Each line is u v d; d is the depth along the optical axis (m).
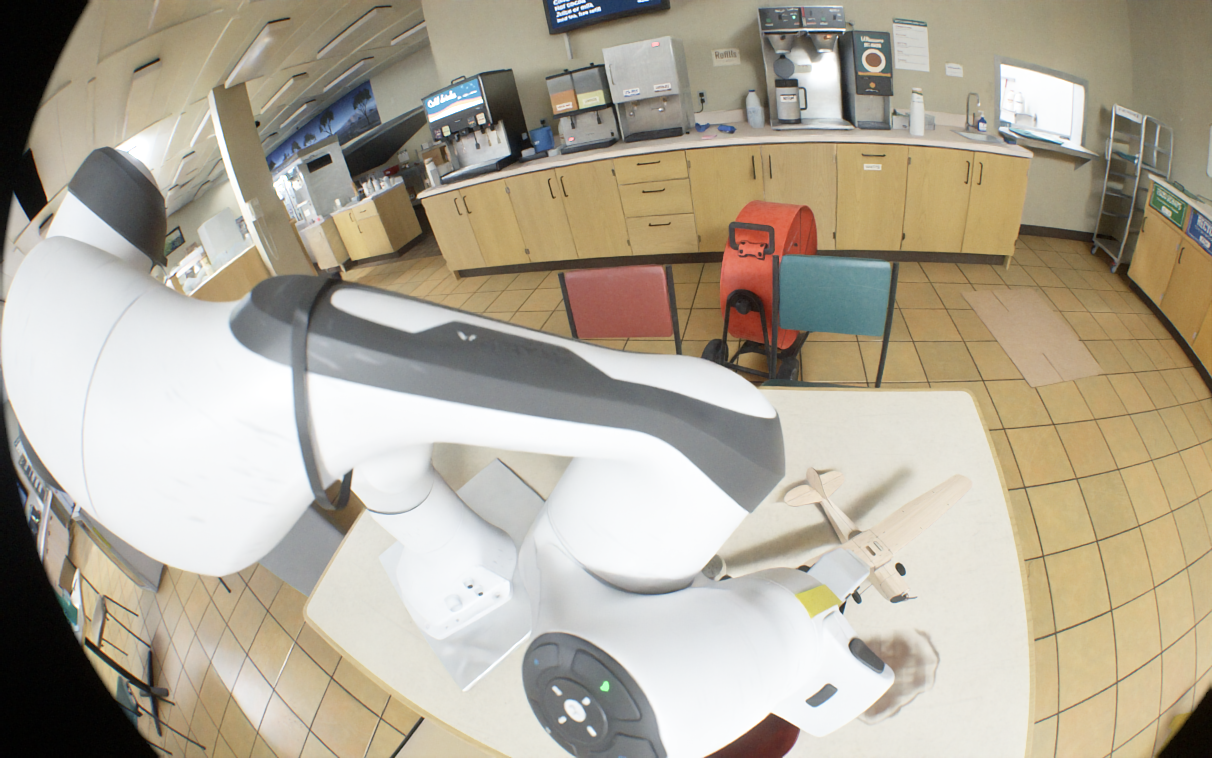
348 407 0.091
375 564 0.546
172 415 0.054
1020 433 1.252
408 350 0.102
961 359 1.683
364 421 0.094
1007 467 1.159
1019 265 2.246
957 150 1.890
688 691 0.103
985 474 0.511
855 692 0.150
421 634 0.442
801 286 1.094
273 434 0.076
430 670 0.392
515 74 2.884
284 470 0.079
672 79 2.288
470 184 2.785
